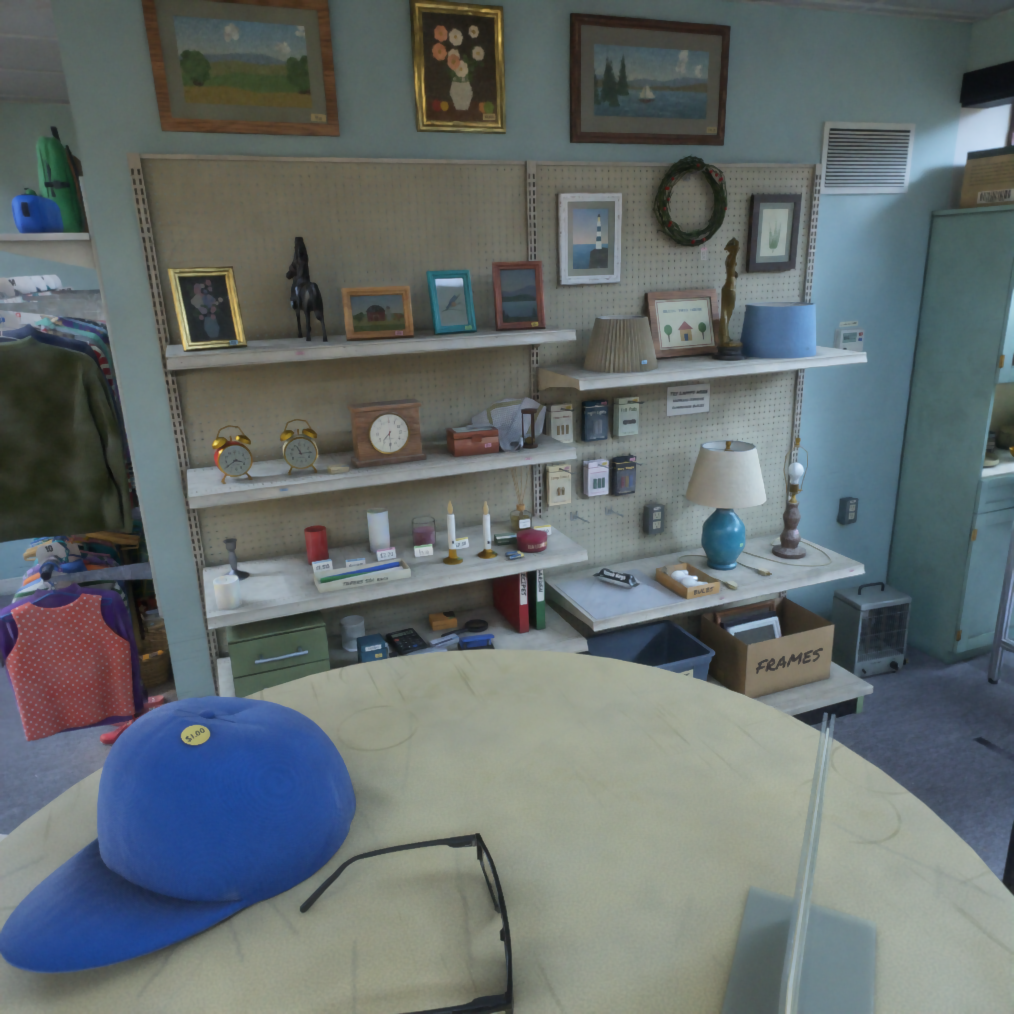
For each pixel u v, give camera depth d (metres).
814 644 3.146
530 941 0.522
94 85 2.191
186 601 2.657
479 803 0.655
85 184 2.242
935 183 3.361
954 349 3.378
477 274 2.676
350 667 0.885
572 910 0.546
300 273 2.321
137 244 2.328
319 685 0.849
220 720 0.596
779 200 3.010
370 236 2.514
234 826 0.544
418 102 2.490
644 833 0.616
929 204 3.379
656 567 3.142
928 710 3.285
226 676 2.566
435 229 2.584
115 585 2.793
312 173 2.403
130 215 2.302
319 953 0.519
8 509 2.490
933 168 3.336
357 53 2.410
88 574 2.547
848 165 3.159
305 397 2.572
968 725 3.177
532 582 2.785
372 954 0.517
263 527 2.634
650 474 3.156
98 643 2.653
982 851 2.522
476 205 2.613
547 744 0.732
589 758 0.710
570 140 2.721
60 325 2.801
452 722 0.772
